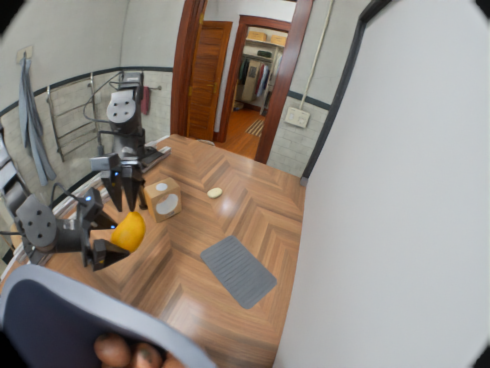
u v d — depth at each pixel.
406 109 0.211
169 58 1.283
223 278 0.483
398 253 0.158
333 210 0.450
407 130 0.204
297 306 0.389
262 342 0.348
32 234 0.094
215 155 1.035
